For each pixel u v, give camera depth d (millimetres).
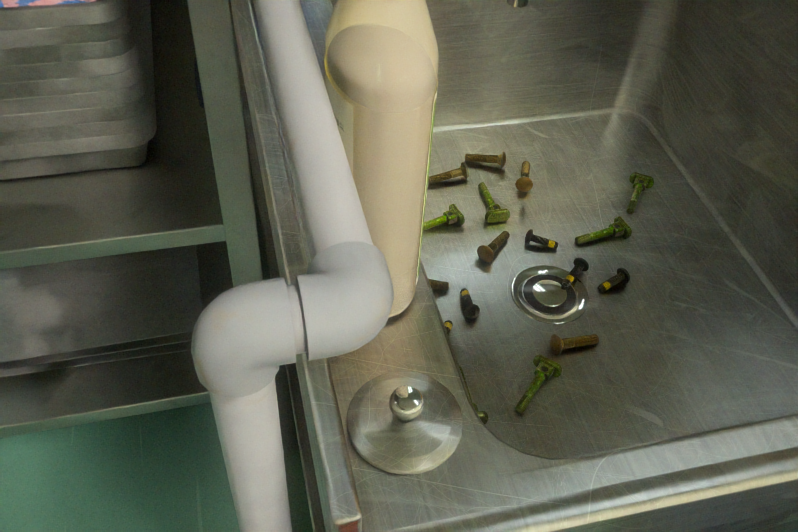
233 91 818
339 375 478
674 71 1082
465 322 877
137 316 1291
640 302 911
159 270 1363
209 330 273
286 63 382
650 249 973
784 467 449
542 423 792
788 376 849
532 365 841
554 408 805
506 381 825
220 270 1432
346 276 282
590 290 920
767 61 905
